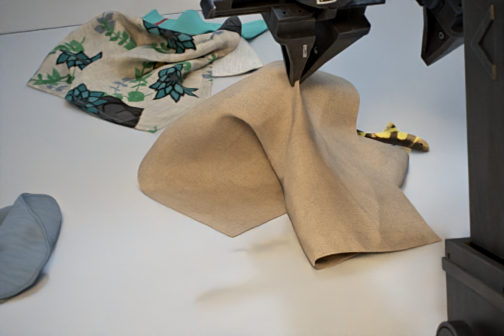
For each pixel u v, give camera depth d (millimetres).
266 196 733
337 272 631
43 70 993
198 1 1222
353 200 671
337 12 649
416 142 803
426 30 671
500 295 272
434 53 675
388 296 603
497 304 275
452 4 605
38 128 870
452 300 321
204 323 579
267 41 1101
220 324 578
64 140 843
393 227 667
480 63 292
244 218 700
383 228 662
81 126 872
